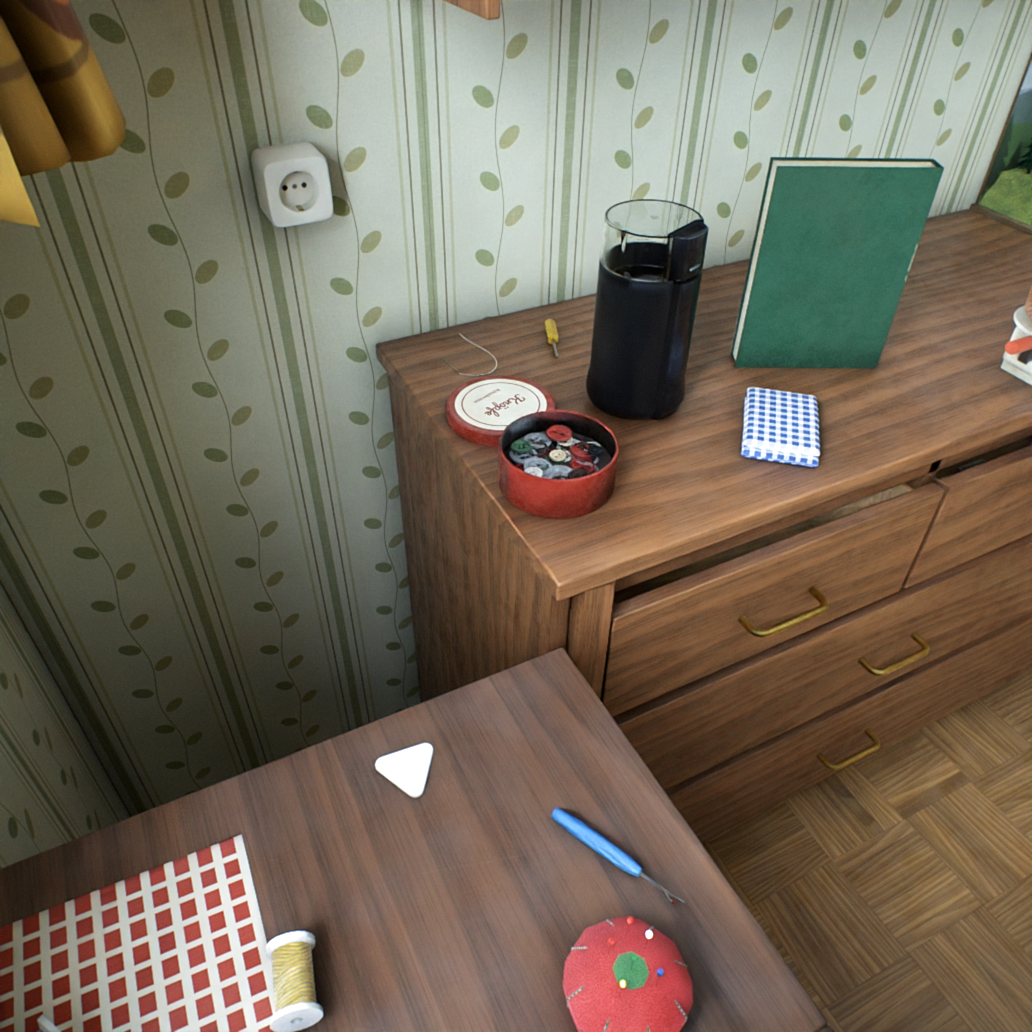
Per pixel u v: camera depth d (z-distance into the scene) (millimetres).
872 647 1093
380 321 981
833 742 1241
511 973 502
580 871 550
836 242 861
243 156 806
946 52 1132
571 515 751
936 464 929
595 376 866
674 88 976
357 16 779
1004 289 1119
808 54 1033
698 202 1091
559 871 550
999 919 1281
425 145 881
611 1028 451
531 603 793
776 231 853
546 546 727
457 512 922
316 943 513
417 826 572
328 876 545
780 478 804
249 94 777
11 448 872
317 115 815
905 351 991
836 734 1227
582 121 947
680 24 932
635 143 996
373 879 544
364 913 528
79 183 757
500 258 1005
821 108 1092
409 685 1422
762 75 1020
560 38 879
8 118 445
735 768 1125
